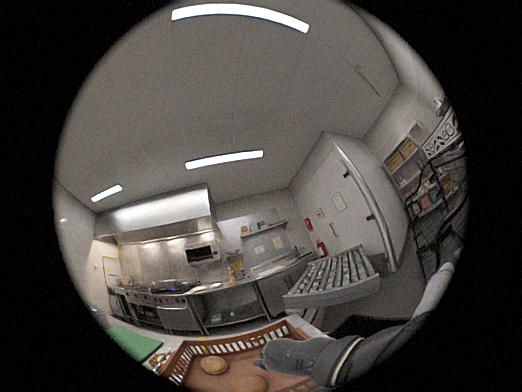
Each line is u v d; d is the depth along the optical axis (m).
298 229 2.886
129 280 1.096
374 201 1.161
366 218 1.250
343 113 1.483
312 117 1.486
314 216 2.538
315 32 0.326
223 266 2.147
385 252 0.909
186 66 0.486
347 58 0.556
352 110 1.434
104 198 0.921
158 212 1.470
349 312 0.669
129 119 0.546
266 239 2.625
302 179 2.744
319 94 1.126
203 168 1.712
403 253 0.792
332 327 0.577
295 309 0.737
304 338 0.152
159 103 0.650
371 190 1.248
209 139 1.320
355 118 1.631
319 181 2.205
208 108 0.969
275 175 2.668
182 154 1.323
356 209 1.424
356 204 1.416
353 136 2.177
